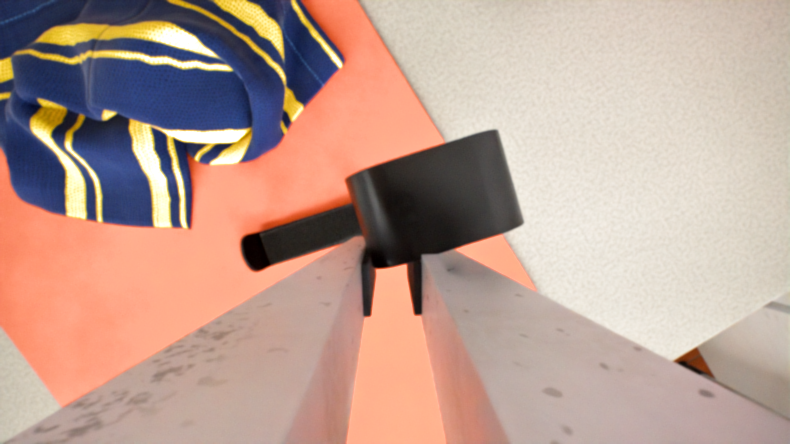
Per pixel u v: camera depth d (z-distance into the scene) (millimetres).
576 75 220
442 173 76
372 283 89
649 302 231
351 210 218
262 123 192
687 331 233
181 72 176
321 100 216
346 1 212
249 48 189
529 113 221
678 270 230
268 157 219
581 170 224
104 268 224
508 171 80
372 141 218
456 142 76
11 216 221
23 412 234
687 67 220
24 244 222
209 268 224
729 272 230
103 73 168
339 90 216
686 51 219
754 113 222
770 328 840
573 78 220
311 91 208
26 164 204
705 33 218
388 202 77
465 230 77
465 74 219
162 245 223
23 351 227
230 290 225
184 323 227
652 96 221
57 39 191
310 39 208
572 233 227
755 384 1009
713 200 226
